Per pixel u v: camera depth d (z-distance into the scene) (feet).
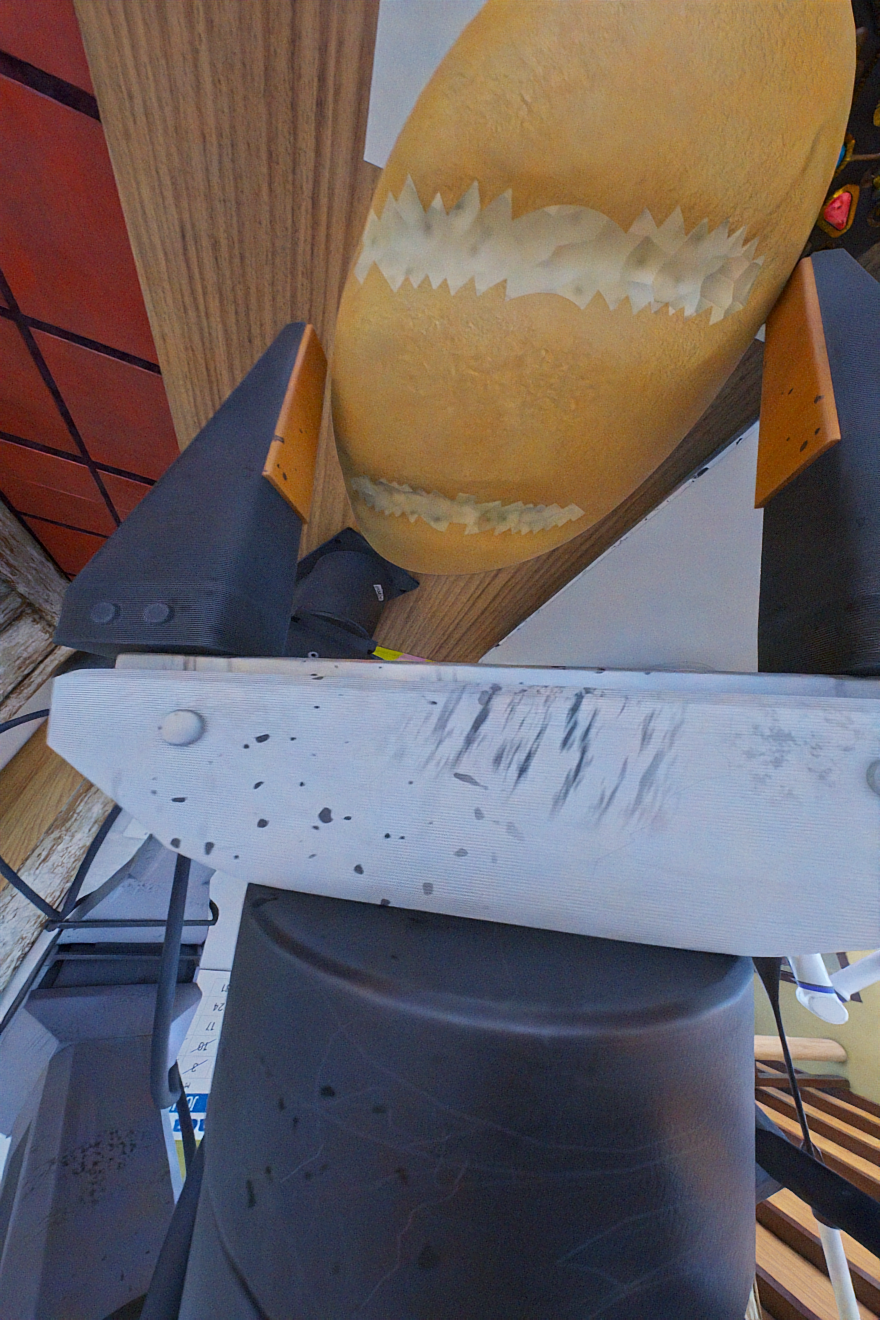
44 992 0.649
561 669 0.169
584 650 1.241
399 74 0.375
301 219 0.471
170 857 0.827
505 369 0.196
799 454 0.175
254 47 0.372
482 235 0.172
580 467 0.234
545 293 0.179
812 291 0.180
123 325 2.625
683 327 0.185
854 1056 13.160
